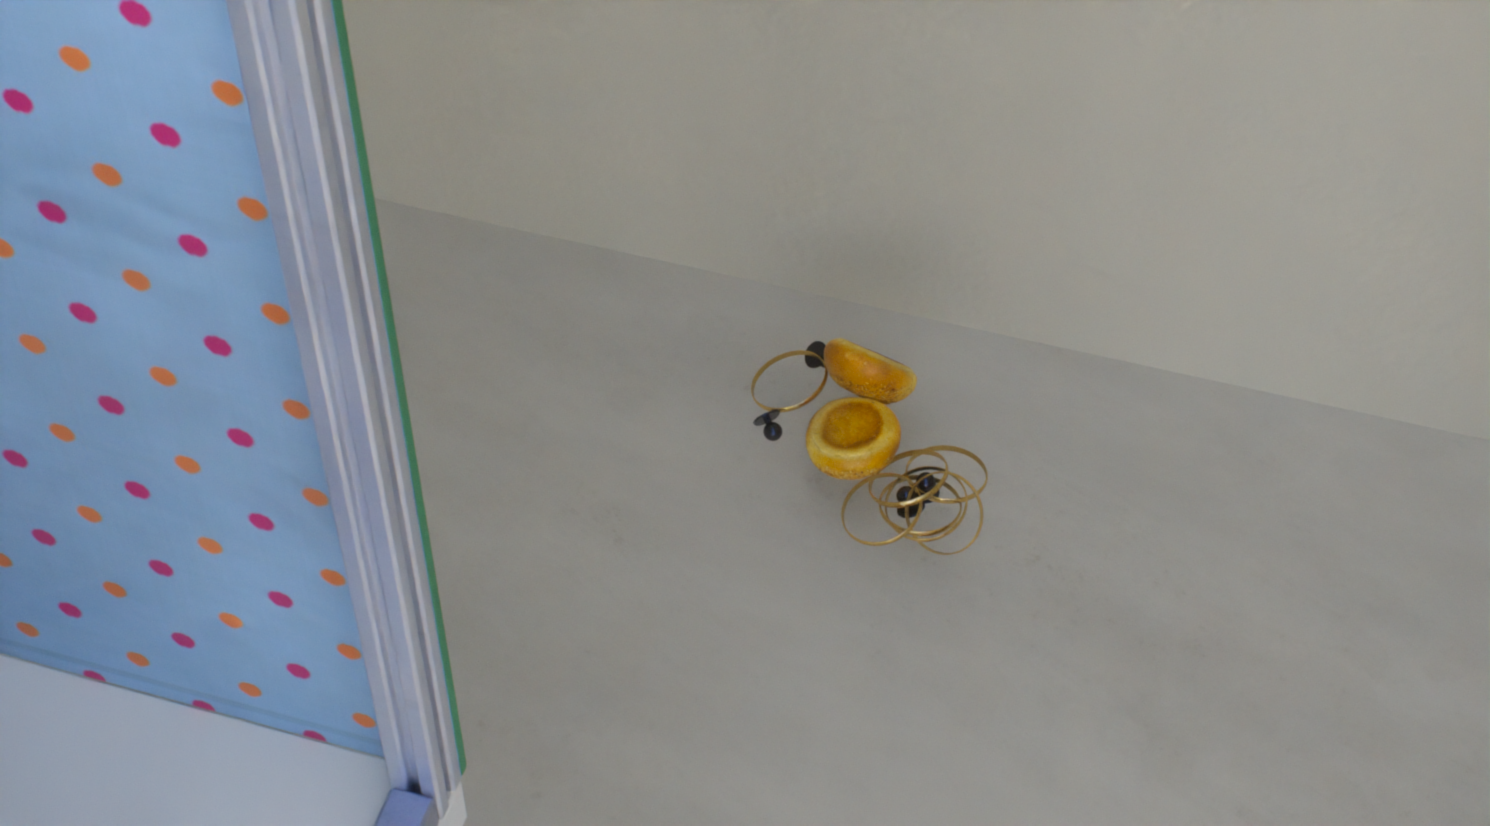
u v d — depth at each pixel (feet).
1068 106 6.305
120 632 3.186
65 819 3.173
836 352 6.459
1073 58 6.182
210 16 2.265
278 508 2.855
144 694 3.289
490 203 7.198
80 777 3.210
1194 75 6.116
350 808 3.185
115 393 2.775
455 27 6.697
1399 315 6.535
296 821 3.173
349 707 3.158
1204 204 6.430
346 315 2.432
